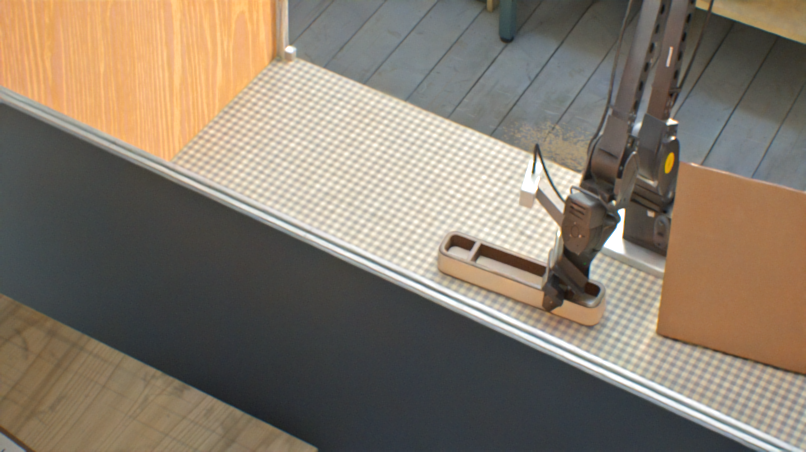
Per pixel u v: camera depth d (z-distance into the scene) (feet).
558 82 17.068
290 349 7.220
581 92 16.953
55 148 7.522
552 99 16.859
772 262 10.219
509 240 11.077
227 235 7.170
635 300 10.690
